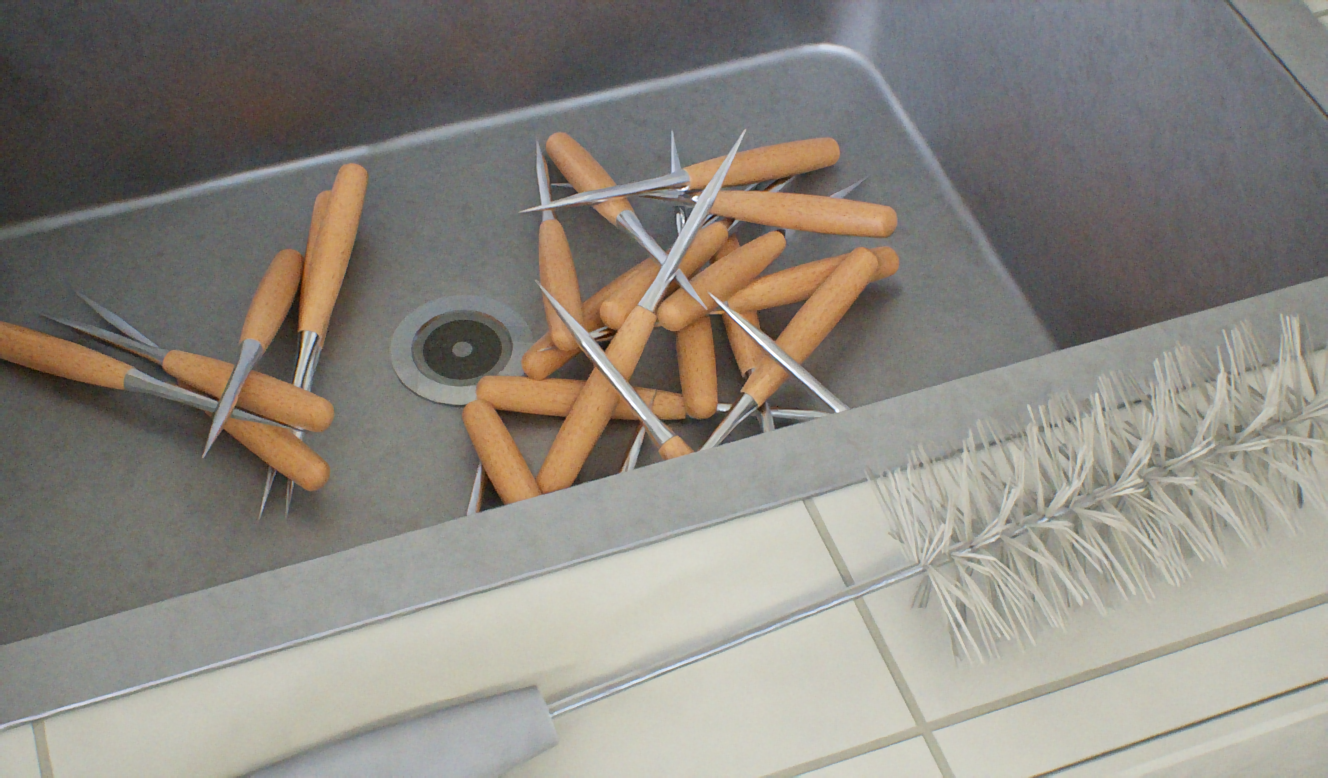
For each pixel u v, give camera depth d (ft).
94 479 2.487
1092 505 1.503
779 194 2.669
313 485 2.413
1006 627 1.428
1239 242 2.158
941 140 2.864
